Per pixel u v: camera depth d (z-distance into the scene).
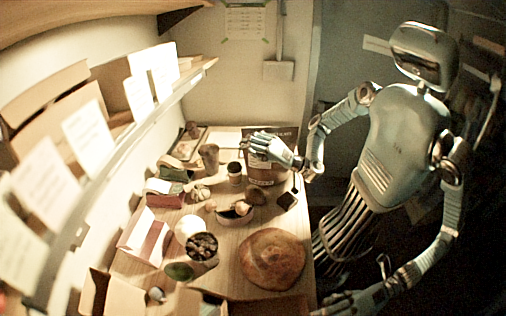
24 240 0.066
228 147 0.991
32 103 0.127
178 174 0.771
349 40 0.886
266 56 0.930
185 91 0.516
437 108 0.282
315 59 0.901
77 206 0.161
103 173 0.219
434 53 0.201
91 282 0.267
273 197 0.739
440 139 0.272
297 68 0.960
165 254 0.530
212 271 0.498
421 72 0.272
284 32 0.831
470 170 0.214
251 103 1.127
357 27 0.819
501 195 0.688
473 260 0.758
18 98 0.098
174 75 0.511
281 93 1.070
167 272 0.437
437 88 0.259
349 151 1.435
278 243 0.553
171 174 0.782
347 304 0.259
